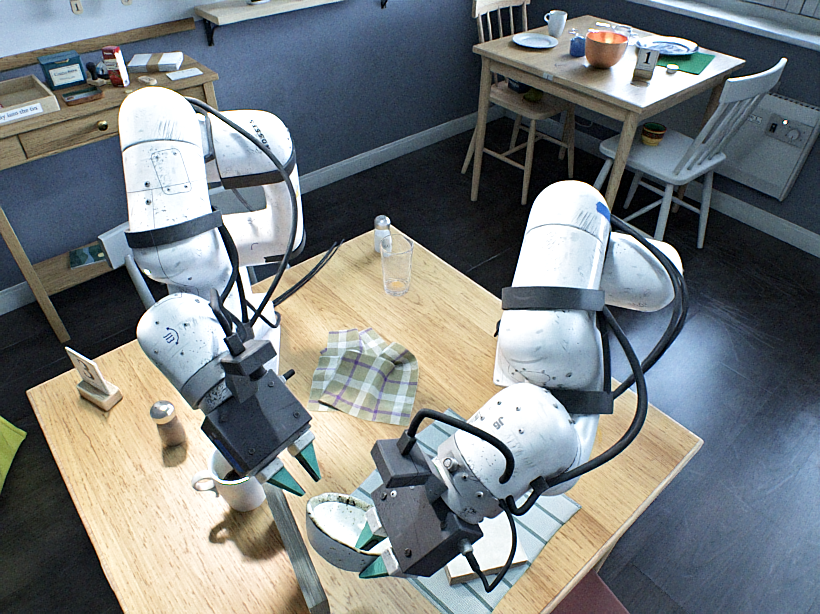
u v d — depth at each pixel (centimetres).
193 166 56.1
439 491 46.2
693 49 224.9
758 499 160.8
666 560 147.6
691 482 165.0
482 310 110.3
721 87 231.6
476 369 98.9
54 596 138.3
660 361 201.2
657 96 193.8
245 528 76.7
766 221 260.8
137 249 53.7
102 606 137.0
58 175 203.8
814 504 159.5
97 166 211.5
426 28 280.4
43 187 202.5
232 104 234.5
